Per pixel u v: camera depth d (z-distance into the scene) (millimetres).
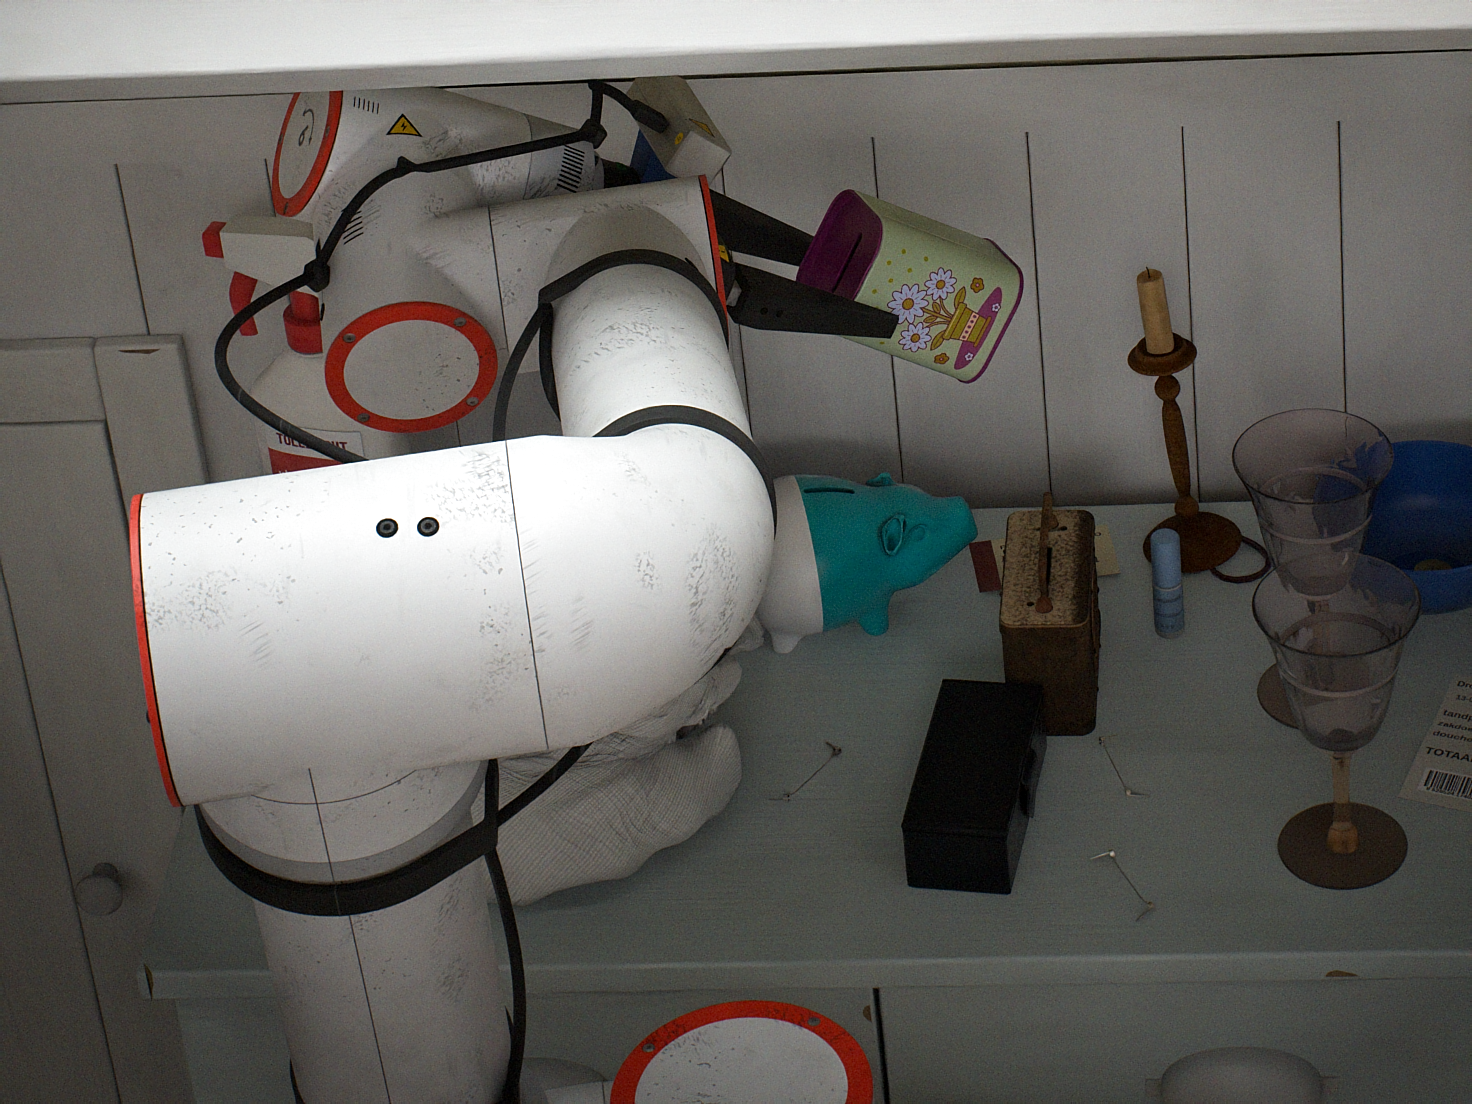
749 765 2404
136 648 2731
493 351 1941
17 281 2608
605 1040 2315
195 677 1530
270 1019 2322
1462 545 2507
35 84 1743
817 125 2498
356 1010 1682
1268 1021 2278
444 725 1551
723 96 2492
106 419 2651
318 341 2460
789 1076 1870
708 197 1960
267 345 2621
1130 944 2253
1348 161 2504
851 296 2132
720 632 1585
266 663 1532
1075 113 2483
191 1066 2344
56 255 2596
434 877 1621
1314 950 2238
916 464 2636
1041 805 2355
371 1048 1700
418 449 2654
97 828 2810
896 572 2472
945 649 2480
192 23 1732
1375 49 1732
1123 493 2637
